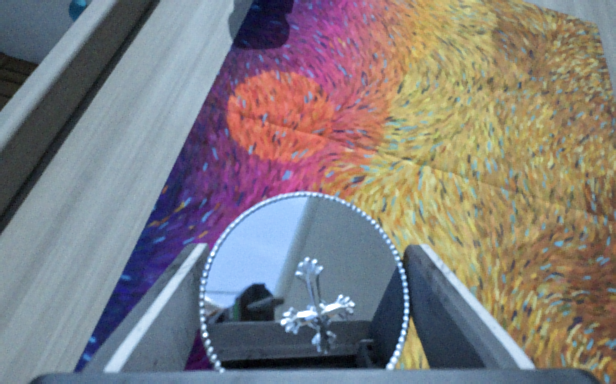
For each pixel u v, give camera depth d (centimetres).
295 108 17.4
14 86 90.7
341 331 9.5
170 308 7.7
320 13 20.7
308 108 17.5
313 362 9.1
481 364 6.1
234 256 9.9
